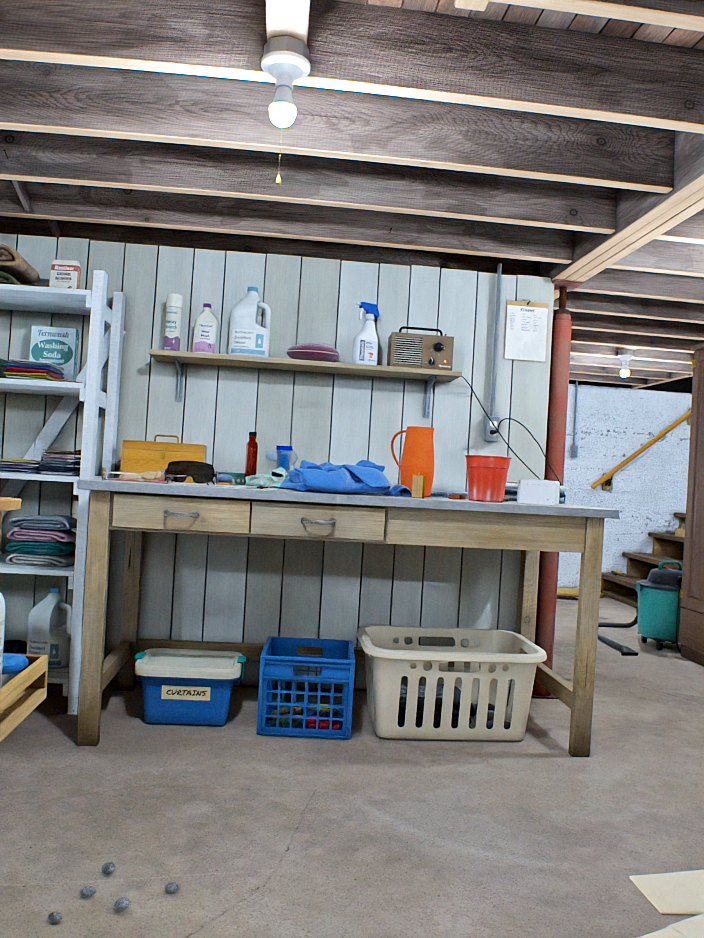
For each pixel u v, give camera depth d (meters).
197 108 2.129
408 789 2.237
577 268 3.108
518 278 3.312
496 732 2.683
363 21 1.769
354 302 3.239
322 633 3.219
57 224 3.216
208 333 3.052
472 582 3.285
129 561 3.042
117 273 3.141
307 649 3.131
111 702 2.879
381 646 3.014
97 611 2.420
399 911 1.588
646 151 2.263
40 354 3.011
